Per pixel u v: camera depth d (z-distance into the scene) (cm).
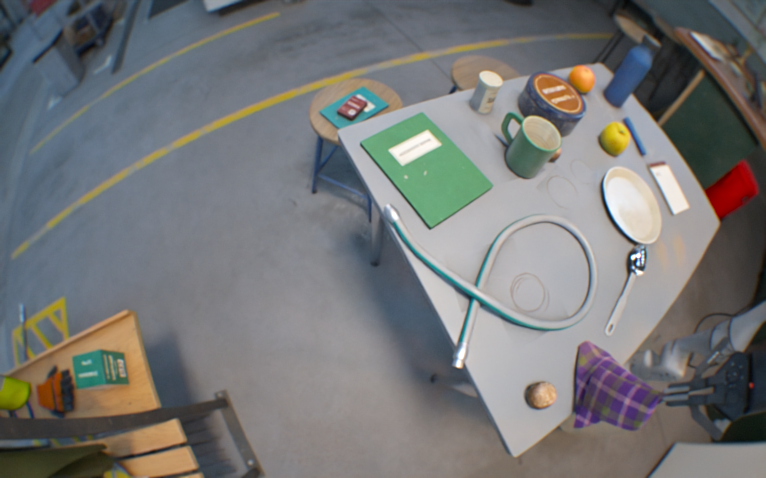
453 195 51.8
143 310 114.8
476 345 43.3
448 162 54.5
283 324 115.3
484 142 58.2
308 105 160.0
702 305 113.4
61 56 153.6
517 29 203.7
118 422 44.1
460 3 216.8
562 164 56.8
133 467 53.7
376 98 98.5
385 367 109.5
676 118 92.6
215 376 105.9
